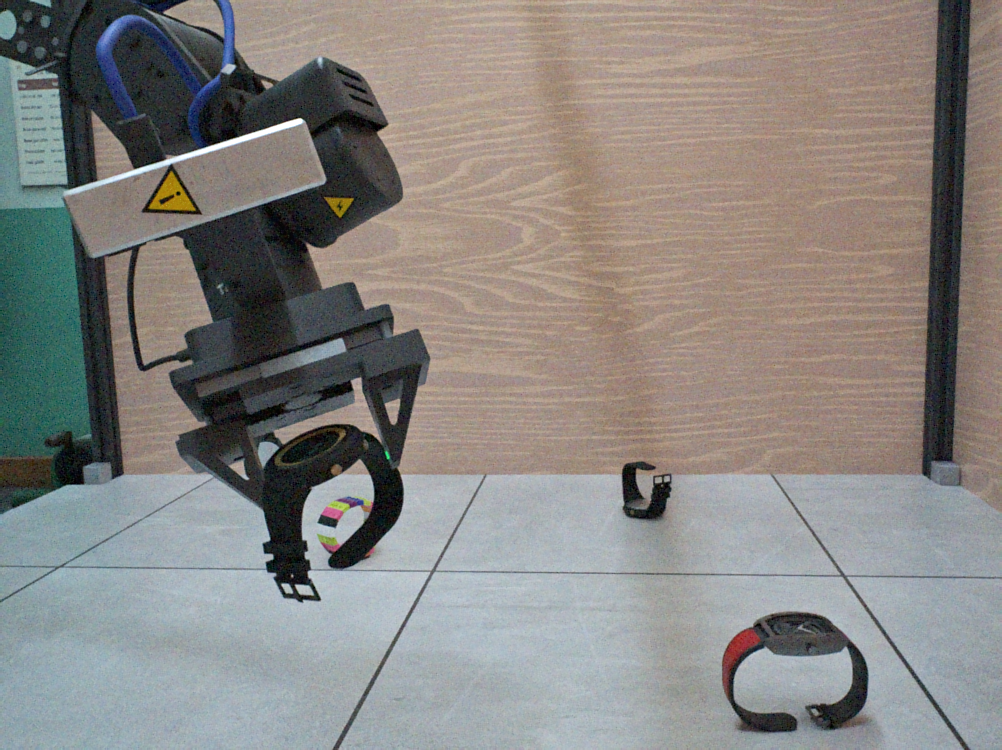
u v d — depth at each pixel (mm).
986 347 1086
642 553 948
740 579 866
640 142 1213
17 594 879
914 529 1002
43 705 657
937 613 775
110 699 663
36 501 1232
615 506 1122
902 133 1176
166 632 780
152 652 741
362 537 450
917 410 1224
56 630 790
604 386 1264
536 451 1288
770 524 1034
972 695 635
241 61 484
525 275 1254
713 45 1186
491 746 586
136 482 1310
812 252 1209
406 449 1308
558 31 1204
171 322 1319
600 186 1227
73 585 899
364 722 621
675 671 683
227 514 1134
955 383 1186
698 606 804
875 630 745
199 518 1120
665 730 600
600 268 1242
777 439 1249
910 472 1236
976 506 1081
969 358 1138
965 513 1055
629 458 1275
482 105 1228
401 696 656
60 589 889
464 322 1273
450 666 701
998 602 795
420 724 616
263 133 327
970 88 1124
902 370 1218
